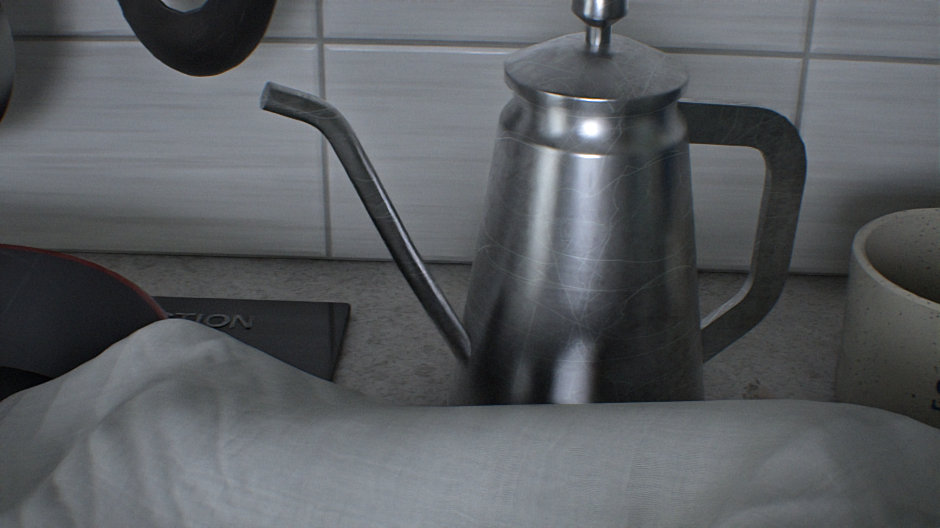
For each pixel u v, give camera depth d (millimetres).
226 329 505
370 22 518
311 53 525
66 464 348
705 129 416
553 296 396
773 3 505
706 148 536
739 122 419
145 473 343
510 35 517
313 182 552
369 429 334
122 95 538
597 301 394
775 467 282
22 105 542
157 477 342
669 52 517
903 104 521
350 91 532
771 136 425
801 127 529
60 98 540
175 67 463
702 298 542
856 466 288
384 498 322
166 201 560
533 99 380
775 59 516
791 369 492
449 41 520
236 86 533
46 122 545
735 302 455
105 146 549
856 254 441
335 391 381
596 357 400
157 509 340
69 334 460
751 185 542
